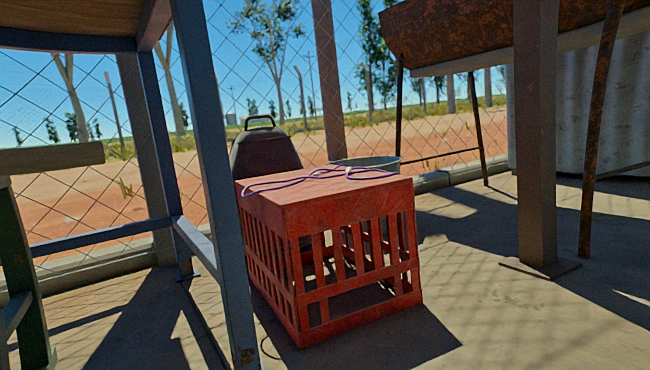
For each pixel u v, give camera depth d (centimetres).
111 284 118.3
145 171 122.3
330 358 69.8
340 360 68.9
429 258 109.0
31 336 74.3
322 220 72.3
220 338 80.7
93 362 78.9
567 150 180.1
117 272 126.2
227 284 60.9
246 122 119.6
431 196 180.4
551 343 67.8
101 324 93.8
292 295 71.6
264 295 94.6
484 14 117.2
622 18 98.9
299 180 89.1
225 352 75.5
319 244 72.7
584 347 66.7
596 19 102.3
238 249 61.2
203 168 58.1
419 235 128.8
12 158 51.8
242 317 62.7
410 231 81.6
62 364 80.5
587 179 96.9
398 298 82.0
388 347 71.0
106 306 103.3
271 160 118.1
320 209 71.9
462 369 63.3
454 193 181.2
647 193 149.7
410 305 83.6
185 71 56.1
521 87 89.5
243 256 61.8
